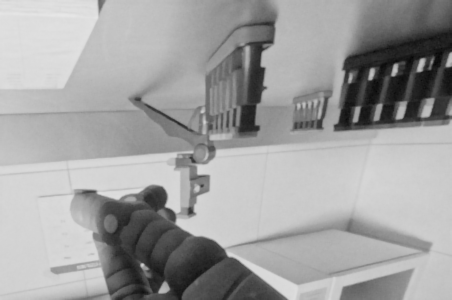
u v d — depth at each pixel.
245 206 0.962
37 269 0.818
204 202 0.907
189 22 0.199
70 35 0.176
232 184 0.914
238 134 0.242
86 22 0.159
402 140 0.940
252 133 0.242
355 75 0.327
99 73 0.327
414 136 0.910
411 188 0.943
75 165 0.746
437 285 0.929
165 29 0.209
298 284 0.728
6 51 0.198
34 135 0.679
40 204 0.750
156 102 0.600
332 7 0.189
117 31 0.207
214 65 0.274
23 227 0.763
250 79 0.223
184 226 0.916
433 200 0.897
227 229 0.974
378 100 0.313
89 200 0.119
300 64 0.342
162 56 0.275
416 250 0.882
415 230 0.955
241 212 0.966
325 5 0.185
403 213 0.977
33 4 0.145
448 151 0.843
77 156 0.726
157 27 0.204
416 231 0.953
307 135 0.916
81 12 0.151
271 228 1.033
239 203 0.949
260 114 0.839
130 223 0.106
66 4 0.149
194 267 0.091
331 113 0.914
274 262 0.862
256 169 0.921
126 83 0.390
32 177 0.725
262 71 0.223
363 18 0.211
